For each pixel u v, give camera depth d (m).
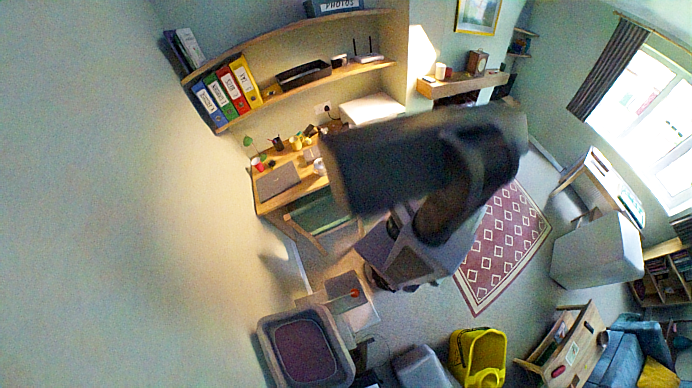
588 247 0.602
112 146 0.223
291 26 0.628
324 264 1.619
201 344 0.283
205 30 0.578
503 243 1.330
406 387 0.640
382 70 1.252
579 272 0.614
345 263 1.595
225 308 0.463
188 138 0.623
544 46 0.954
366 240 0.758
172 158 0.486
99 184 0.177
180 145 0.552
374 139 0.123
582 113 0.823
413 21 0.692
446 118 0.130
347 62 0.992
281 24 0.755
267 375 0.412
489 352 0.718
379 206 0.132
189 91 0.684
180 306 0.296
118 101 0.238
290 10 0.699
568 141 1.220
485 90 1.382
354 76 1.258
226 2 0.511
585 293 0.660
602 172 0.652
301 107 1.319
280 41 0.845
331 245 1.709
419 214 0.230
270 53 0.884
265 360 0.464
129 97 0.280
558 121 1.279
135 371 0.098
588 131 0.871
